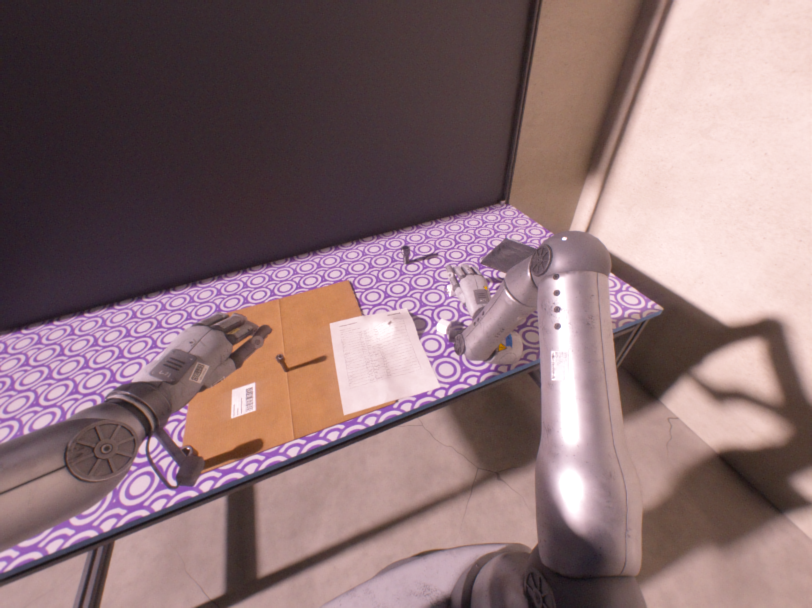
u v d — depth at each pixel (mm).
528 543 1157
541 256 424
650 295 1405
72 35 649
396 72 897
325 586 1107
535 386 1617
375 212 1141
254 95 814
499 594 376
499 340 596
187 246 980
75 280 926
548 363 387
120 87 719
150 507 571
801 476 1086
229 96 797
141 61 706
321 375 749
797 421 1053
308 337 839
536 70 1135
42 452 222
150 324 921
